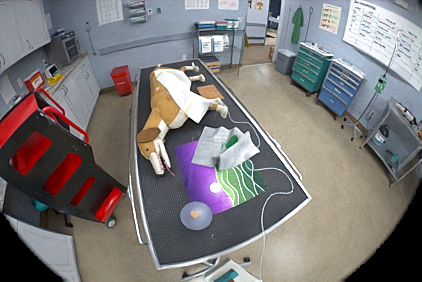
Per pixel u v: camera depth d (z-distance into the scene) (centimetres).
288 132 163.0
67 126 71.8
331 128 157.7
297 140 150.3
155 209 35.1
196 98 65.3
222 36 235.9
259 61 362.6
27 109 30.0
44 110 31.4
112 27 182.5
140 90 95.0
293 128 167.8
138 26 200.4
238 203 37.6
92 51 188.2
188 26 232.3
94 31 171.5
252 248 58.7
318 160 120.2
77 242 35.9
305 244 47.1
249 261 46.7
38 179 23.4
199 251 23.3
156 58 246.3
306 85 225.7
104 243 48.7
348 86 138.2
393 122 71.0
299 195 35.7
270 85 260.4
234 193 41.0
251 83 265.4
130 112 77.3
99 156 127.9
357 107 149.3
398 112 54.5
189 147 58.5
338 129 153.3
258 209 34.7
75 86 142.0
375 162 81.2
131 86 237.2
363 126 135.1
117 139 152.9
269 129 170.1
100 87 231.0
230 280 14.2
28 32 56.6
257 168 48.9
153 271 38.6
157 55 243.7
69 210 35.2
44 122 32.5
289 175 44.0
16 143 16.6
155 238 25.9
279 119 184.1
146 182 43.5
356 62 140.2
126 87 223.1
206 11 225.5
